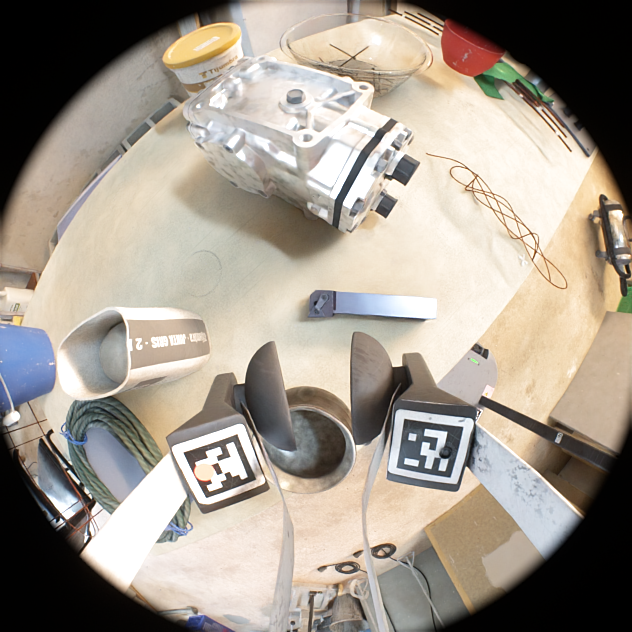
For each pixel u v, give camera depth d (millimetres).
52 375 319
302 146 163
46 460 575
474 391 832
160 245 321
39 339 298
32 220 704
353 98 173
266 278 316
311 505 1013
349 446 233
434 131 307
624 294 773
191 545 1039
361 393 66
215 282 318
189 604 1049
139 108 779
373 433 70
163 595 1059
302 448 297
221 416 52
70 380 185
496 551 583
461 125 305
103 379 239
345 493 1008
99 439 326
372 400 66
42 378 288
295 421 300
